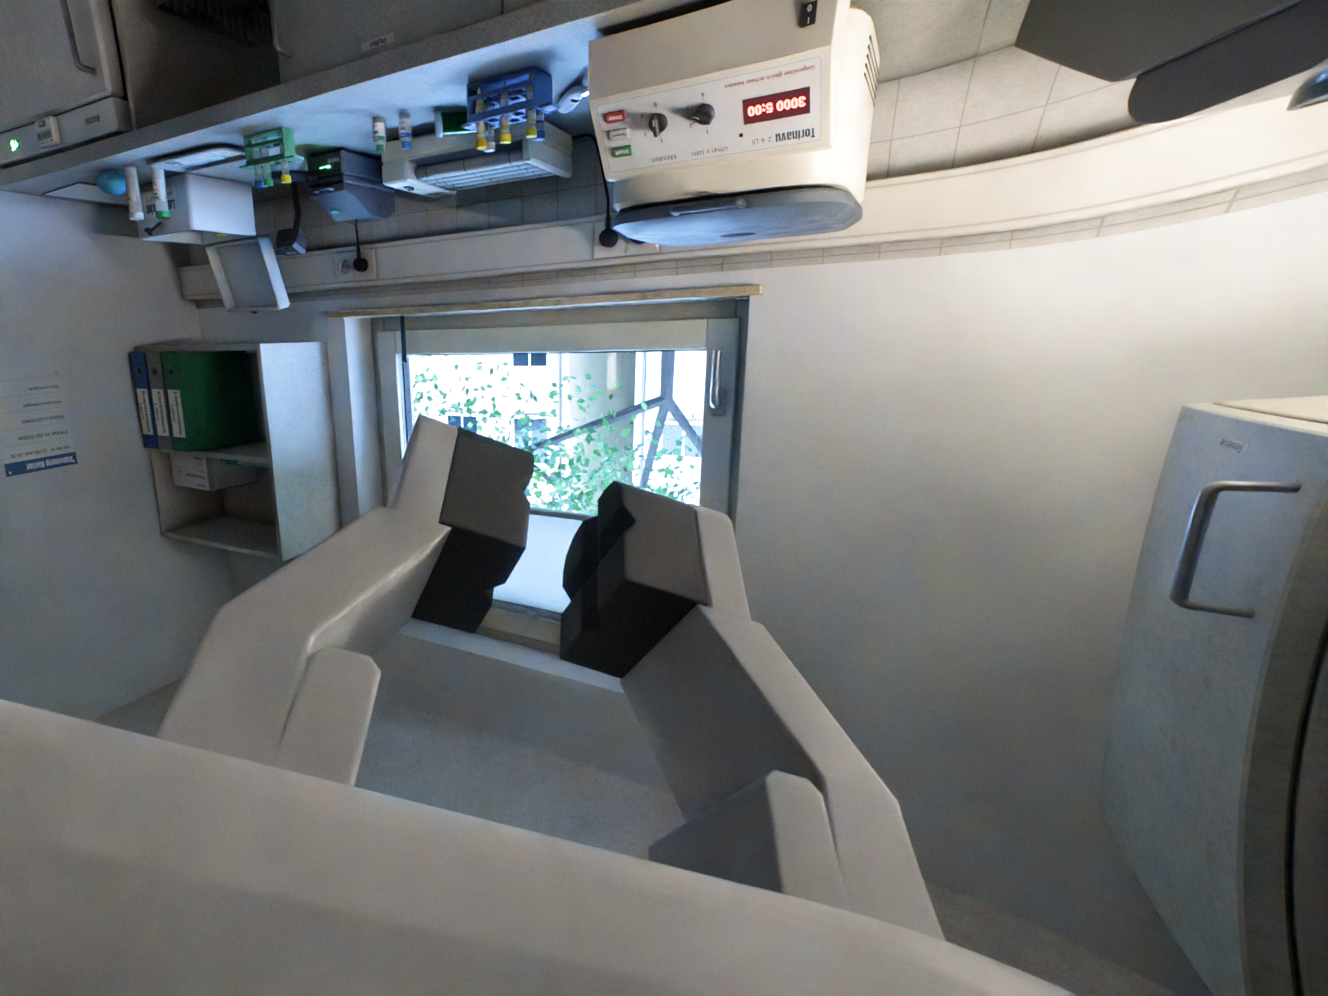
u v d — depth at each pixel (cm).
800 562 158.1
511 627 218.9
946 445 138.2
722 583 7.6
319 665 5.4
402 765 205.1
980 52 123.1
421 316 215.1
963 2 104.5
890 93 131.0
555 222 166.1
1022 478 132.9
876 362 141.8
